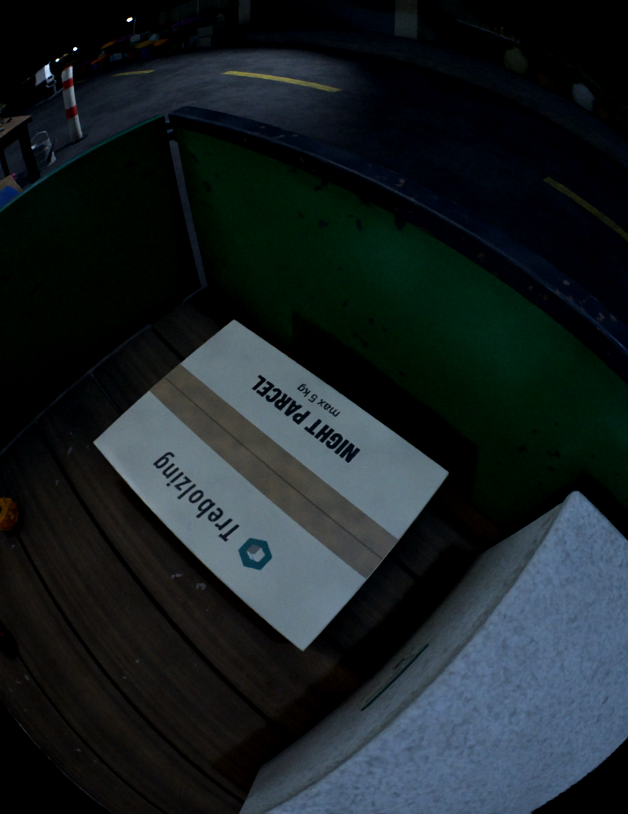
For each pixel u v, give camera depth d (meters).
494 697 0.239
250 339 0.486
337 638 0.477
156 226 0.571
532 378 0.340
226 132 0.387
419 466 0.412
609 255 1.531
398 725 0.234
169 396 0.450
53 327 0.541
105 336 0.640
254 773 0.383
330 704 0.436
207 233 0.606
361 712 0.326
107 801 0.308
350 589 0.359
